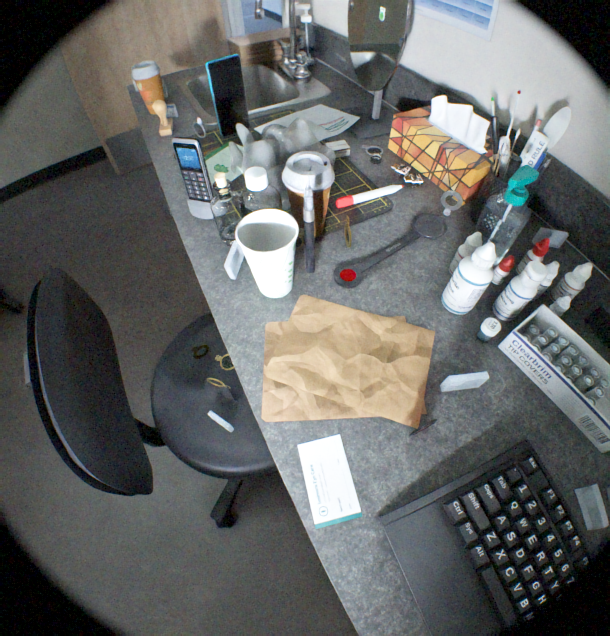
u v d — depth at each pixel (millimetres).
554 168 511
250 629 827
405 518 319
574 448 357
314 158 466
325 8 877
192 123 777
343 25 849
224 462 598
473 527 308
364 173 646
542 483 320
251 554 941
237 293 487
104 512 994
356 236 550
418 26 638
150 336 1363
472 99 615
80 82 1501
